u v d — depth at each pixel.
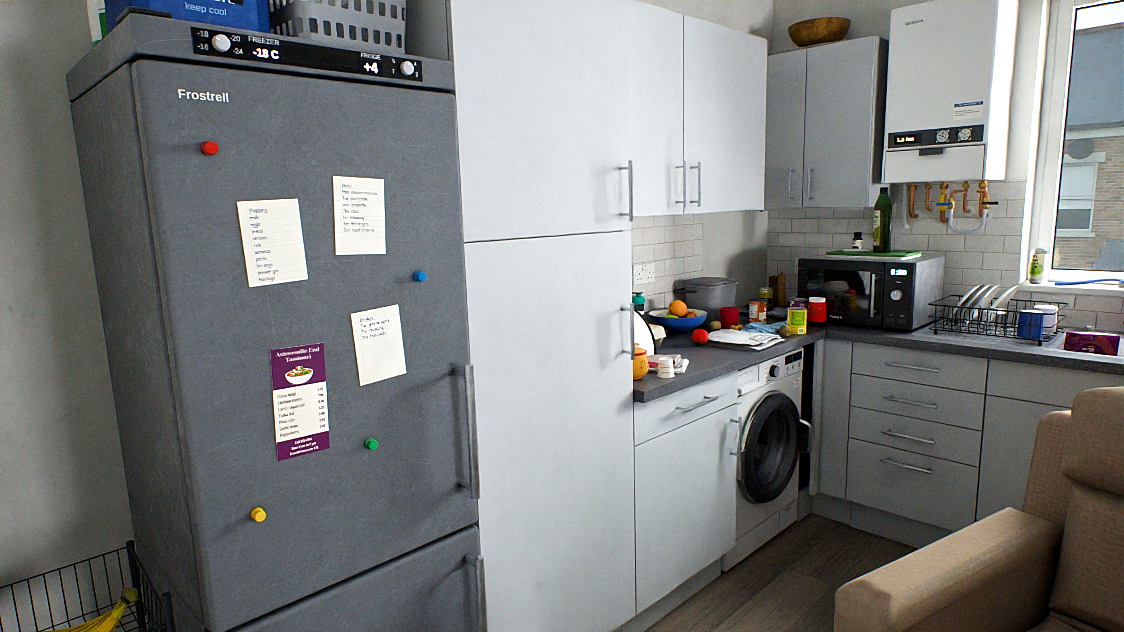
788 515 2.953
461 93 1.477
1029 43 2.697
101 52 1.167
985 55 2.557
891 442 2.740
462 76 1.474
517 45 1.573
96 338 1.531
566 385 1.806
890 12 3.049
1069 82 2.742
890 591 1.379
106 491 1.576
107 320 1.468
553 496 1.814
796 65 3.060
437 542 1.517
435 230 1.418
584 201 1.784
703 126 2.554
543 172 1.671
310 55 1.199
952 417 2.560
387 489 1.399
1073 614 1.559
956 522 2.603
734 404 2.442
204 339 1.121
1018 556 1.554
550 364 1.756
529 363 1.702
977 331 2.559
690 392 2.231
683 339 2.711
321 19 1.328
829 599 2.449
